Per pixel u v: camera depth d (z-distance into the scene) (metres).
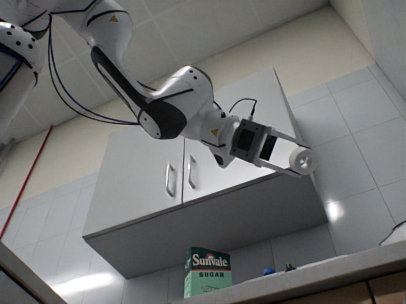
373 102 1.610
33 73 0.554
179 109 0.783
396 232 0.834
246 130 0.810
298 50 2.177
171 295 1.381
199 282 0.757
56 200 2.203
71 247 1.836
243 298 0.574
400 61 1.383
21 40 0.535
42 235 2.017
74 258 1.768
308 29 2.295
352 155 1.461
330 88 1.805
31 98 2.849
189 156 1.341
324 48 2.072
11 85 0.532
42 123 2.994
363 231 1.220
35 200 2.314
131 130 1.744
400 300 0.491
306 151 0.757
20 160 2.846
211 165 1.315
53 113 2.935
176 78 0.816
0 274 0.292
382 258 0.521
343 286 0.547
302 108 1.794
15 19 0.693
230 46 2.584
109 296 1.508
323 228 1.295
